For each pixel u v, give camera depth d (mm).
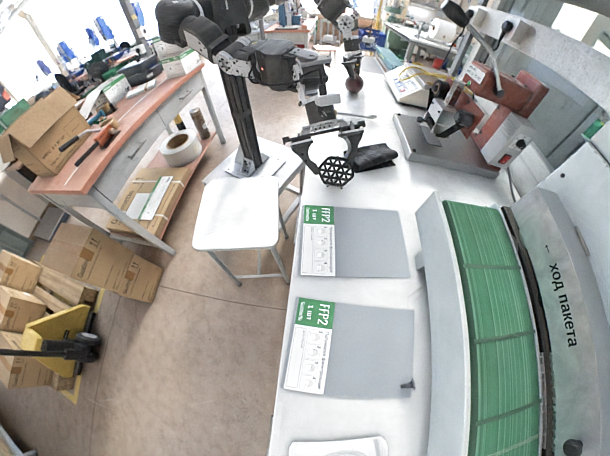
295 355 271
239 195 735
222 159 1701
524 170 427
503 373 152
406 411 221
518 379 144
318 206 404
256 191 744
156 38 771
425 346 270
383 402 232
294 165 988
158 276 1135
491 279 215
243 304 1096
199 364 915
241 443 709
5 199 880
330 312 303
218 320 1046
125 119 767
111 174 687
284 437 209
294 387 247
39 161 493
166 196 1230
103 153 629
